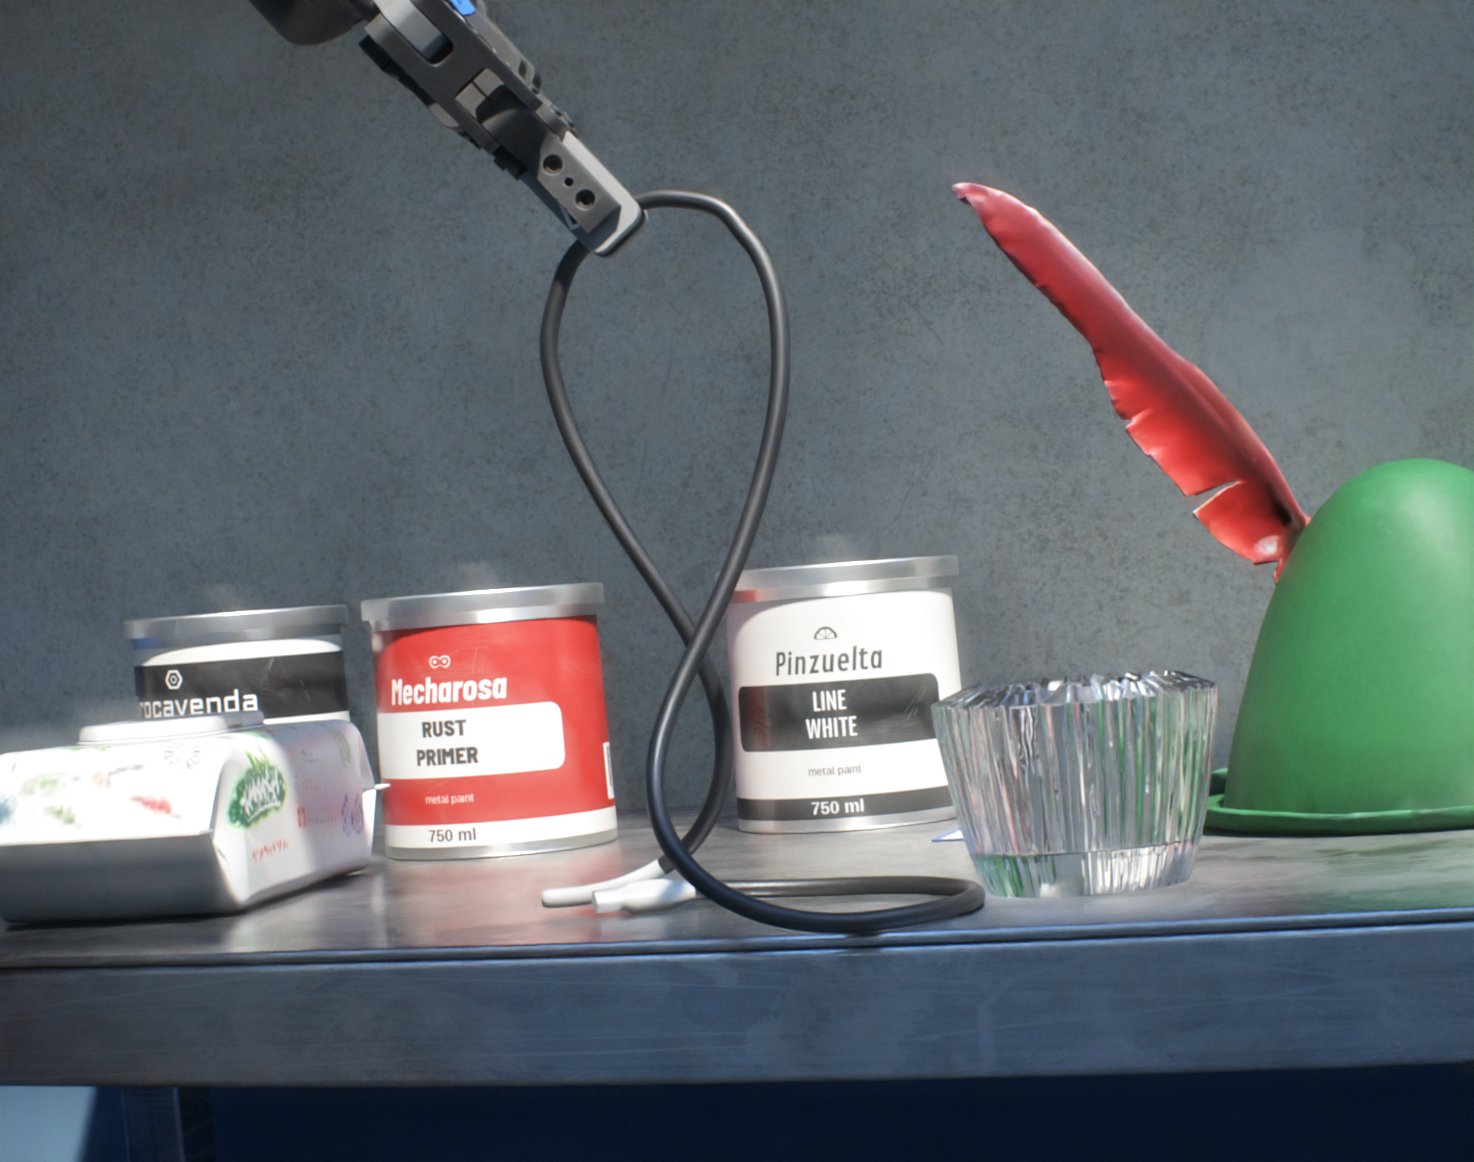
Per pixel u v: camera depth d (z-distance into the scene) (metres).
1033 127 1.387
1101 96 1.375
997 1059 0.824
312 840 1.109
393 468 1.508
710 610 0.890
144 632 1.310
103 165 1.566
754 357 1.438
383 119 1.506
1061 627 1.388
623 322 1.462
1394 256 1.329
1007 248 1.034
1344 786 1.031
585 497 1.471
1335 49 1.336
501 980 0.877
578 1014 0.868
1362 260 1.334
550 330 0.931
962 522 1.404
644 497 1.460
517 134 0.907
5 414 1.591
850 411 1.422
